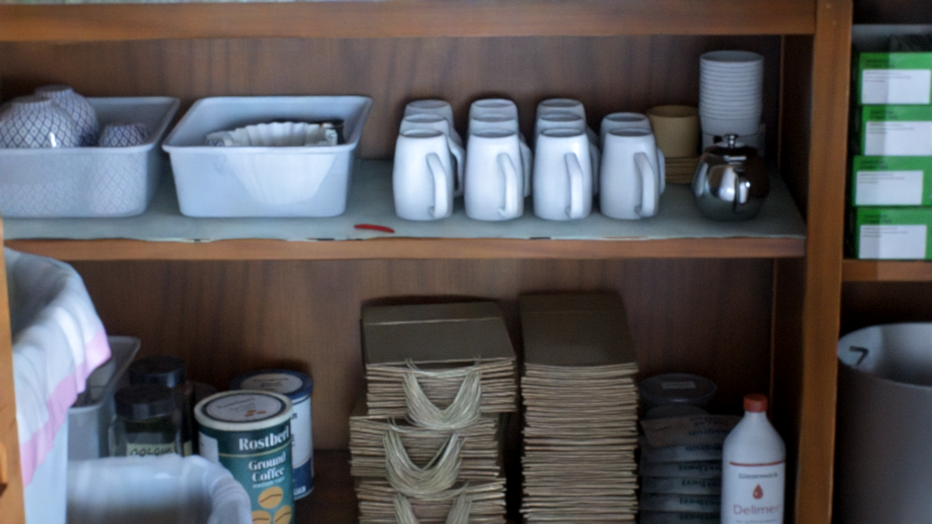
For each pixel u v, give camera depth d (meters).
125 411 2.787
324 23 2.572
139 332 3.190
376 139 3.088
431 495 2.805
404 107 3.073
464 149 3.089
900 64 2.580
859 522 2.865
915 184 2.645
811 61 2.686
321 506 3.021
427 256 2.679
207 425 2.827
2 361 1.109
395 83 3.062
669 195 2.866
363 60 3.053
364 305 3.166
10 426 1.129
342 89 3.067
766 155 3.078
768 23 2.555
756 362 3.174
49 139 2.781
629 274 3.139
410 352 2.862
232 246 2.683
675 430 2.892
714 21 2.557
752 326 3.157
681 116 2.982
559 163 2.729
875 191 2.648
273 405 2.882
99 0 2.550
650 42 3.033
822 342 2.675
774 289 3.080
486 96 3.064
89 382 3.011
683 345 3.170
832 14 2.549
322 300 3.165
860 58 2.583
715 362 3.176
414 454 2.859
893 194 2.649
